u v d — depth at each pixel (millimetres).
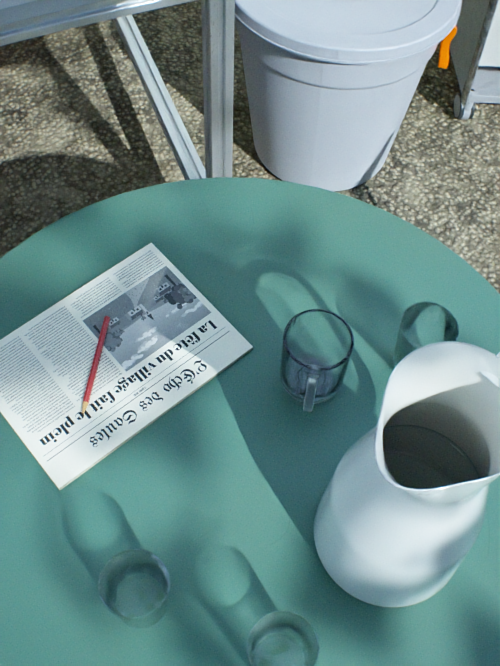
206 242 1096
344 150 1916
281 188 1150
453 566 774
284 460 937
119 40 2382
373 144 1934
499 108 2287
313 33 1600
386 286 1069
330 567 850
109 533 885
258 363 1002
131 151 2145
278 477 926
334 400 979
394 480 638
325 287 1064
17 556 867
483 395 684
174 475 923
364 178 2071
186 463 931
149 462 930
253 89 1883
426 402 726
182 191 1141
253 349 1012
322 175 2008
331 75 1669
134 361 991
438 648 831
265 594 857
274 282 1066
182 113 2225
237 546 883
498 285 1959
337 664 820
